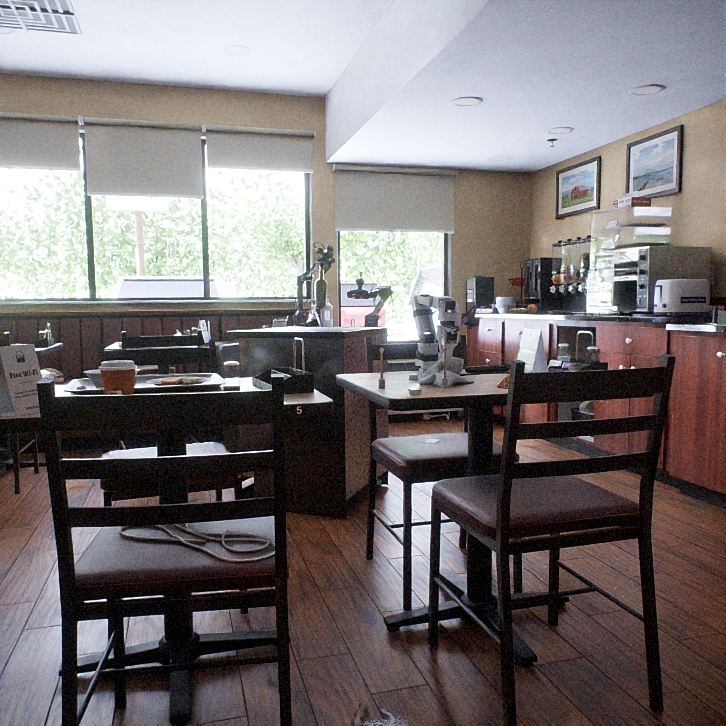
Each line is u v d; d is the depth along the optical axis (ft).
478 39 9.208
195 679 5.564
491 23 8.688
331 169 17.065
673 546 8.480
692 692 5.303
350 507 9.983
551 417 14.424
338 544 8.679
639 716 5.003
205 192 16.465
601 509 5.059
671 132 13.248
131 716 5.070
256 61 14.320
